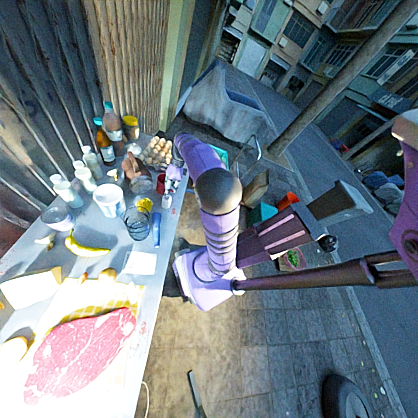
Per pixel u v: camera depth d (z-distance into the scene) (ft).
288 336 4.147
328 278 0.981
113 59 2.525
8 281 1.073
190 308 3.663
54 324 1.177
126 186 2.281
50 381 0.969
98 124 1.776
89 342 1.170
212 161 0.899
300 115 9.096
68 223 1.571
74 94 2.069
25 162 1.624
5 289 1.070
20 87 1.386
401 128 0.542
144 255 1.821
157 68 4.784
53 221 1.427
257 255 1.952
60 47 1.600
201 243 4.872
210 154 0.938
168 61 5.135
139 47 3.271
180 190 2.666
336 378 3.654
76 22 1.641
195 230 5.052
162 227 2.136
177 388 2.715
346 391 3.387
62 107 1.947
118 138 2.263
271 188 8.584
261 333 3.921
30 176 1.788
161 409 2.473
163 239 2.041
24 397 0.886
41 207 2.010
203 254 2.037
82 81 2.128
